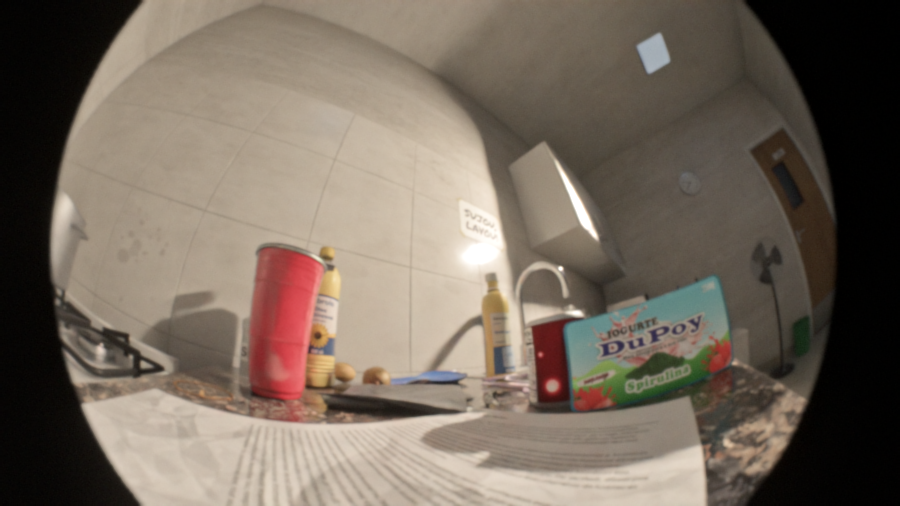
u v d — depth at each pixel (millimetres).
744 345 517
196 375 125
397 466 77
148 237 202
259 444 63
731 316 826
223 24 355
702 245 1240
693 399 58
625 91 1405
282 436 83
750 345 534
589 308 1591
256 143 464
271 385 162
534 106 1792
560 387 163
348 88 795
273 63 562
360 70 906
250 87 473
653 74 1098
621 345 129
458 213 915
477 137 1386
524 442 98
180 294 247
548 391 168
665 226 1630
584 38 1051
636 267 1855
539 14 955
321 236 527
